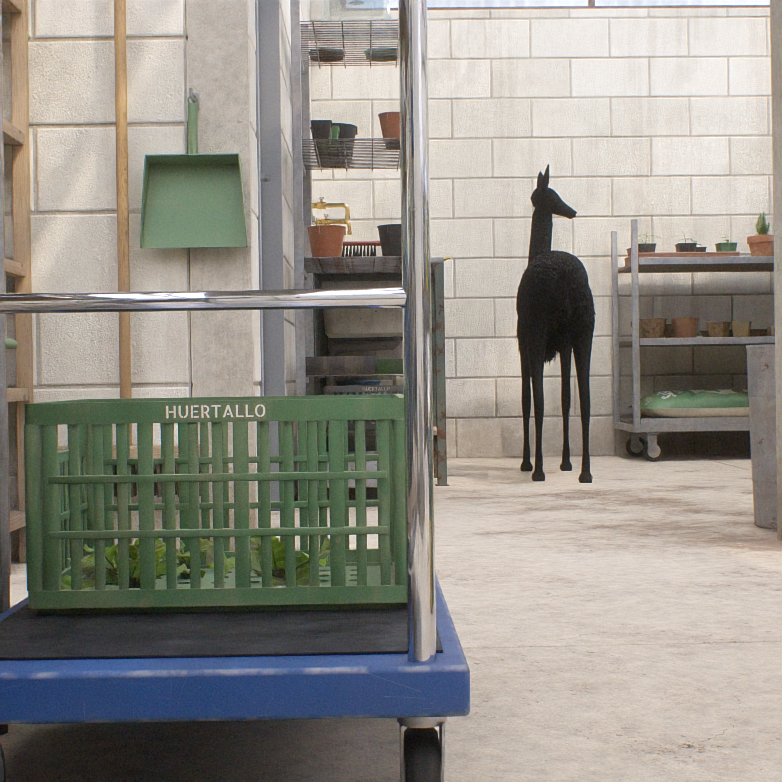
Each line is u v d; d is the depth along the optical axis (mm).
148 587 1353
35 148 3012
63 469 1519
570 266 4936
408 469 1120
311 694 1106
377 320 5361
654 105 6587
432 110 6568
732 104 6594
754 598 2368
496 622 2180
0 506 1515
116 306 1113
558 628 2120
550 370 6590
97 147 3010
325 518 1650
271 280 4077
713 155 6594
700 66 6588
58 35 3006
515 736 1488
